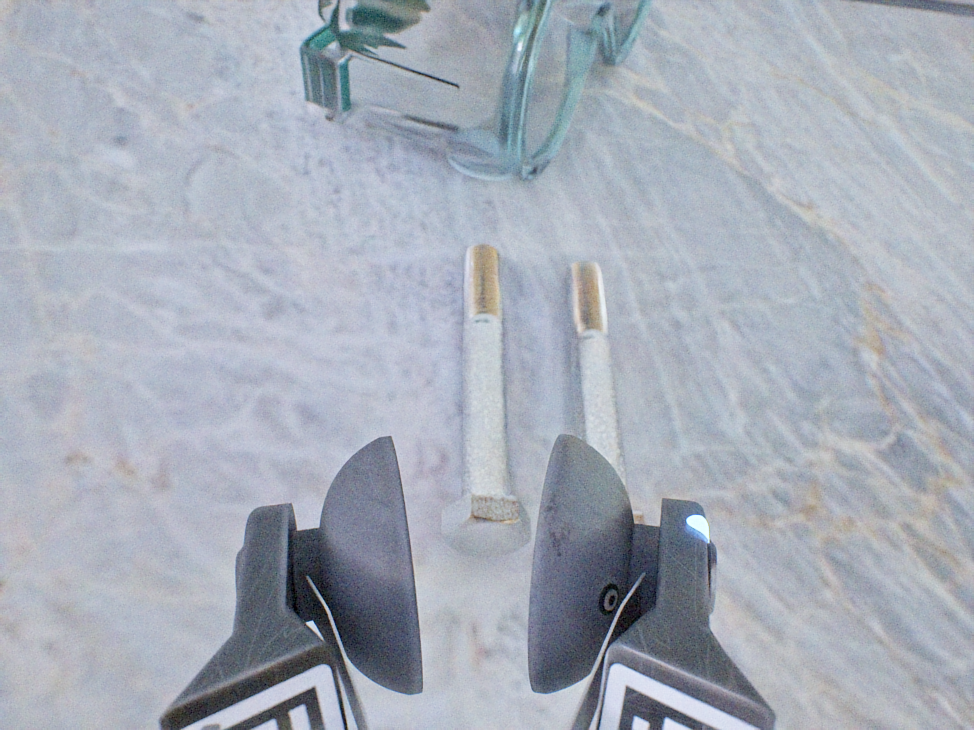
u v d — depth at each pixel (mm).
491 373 202
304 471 189
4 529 167
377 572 104
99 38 273
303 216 241
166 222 228
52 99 250
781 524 209
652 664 88
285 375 205
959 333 272
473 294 221
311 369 208
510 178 273
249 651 89
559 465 111
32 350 194
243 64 281
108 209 227
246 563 105
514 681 170
